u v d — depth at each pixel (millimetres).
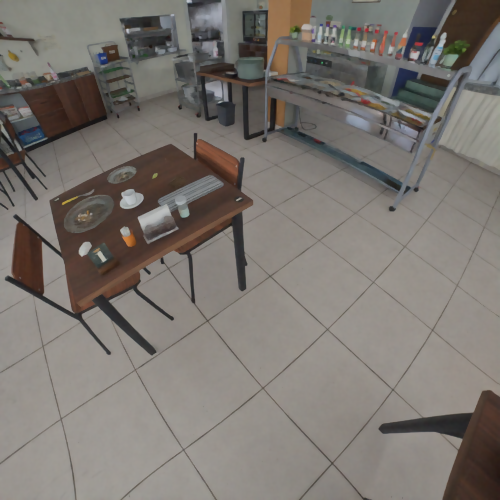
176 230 959
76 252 891
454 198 2331
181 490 909
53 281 1678
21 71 3045
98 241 928
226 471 967
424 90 3738
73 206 1088
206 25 6113
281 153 2834
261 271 1740
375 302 1558
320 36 1905
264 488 919
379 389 1198
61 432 1037
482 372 1196
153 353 1343
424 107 3629
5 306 1518
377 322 1465
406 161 2807
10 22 2796
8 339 1354
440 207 2218
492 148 2610
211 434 1082
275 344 1400
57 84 3101
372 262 1776
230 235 1969
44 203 2360
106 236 945
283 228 2014
